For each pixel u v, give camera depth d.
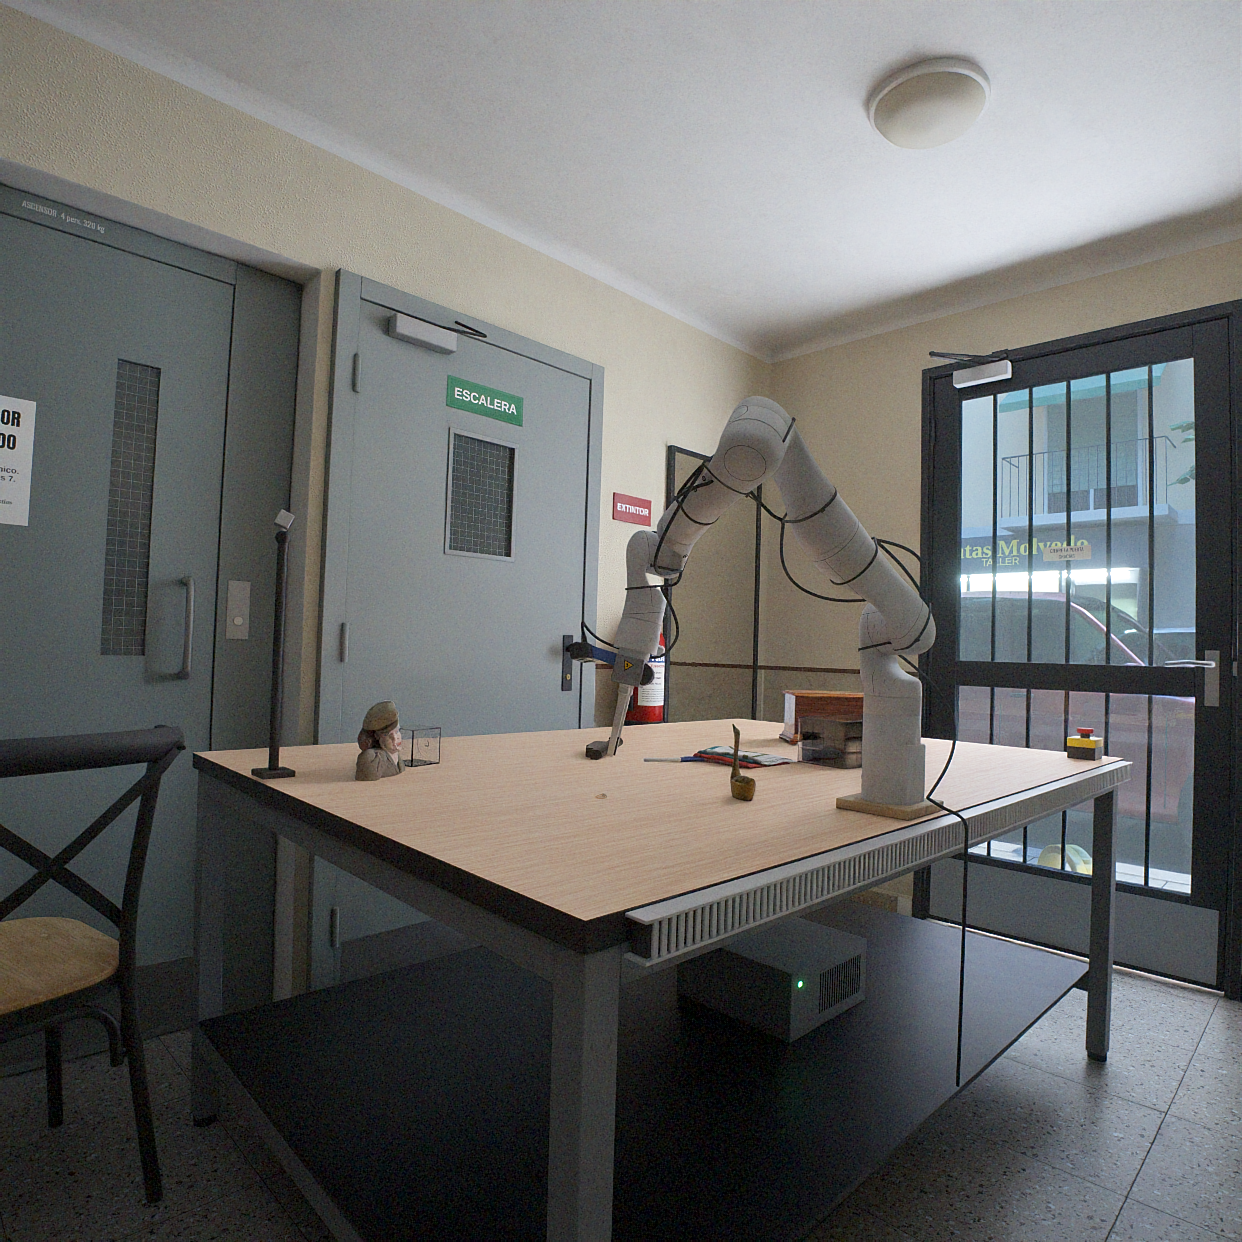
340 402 2.161
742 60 1.843
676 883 0.836
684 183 2.362
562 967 0.749
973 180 2.280
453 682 2.435
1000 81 1.867
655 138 2.151
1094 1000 1.991
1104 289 2.701
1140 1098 1.802
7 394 1.743
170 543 1.996
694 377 3.317
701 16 1.712
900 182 2.310
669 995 1.820
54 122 1.694
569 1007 0.739
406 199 2.339
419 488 2.349
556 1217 0.740
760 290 3.061
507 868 0.873
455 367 2.439
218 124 1.949
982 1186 1.492
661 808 1.234
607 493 2.948
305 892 2.120
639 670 1.279
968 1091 1.837
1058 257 2.700
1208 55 1.731
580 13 1.714
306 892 2.122
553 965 0.760
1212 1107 1.758
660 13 1.707
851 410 3.400
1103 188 2.280
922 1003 1.802
